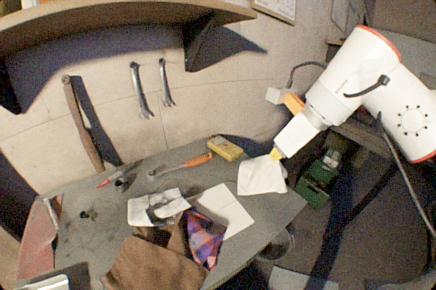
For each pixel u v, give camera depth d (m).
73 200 0.277
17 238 0.158
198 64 0.410
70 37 0.192
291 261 0.751
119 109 0.343
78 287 0.127
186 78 0.412
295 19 0.500
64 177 0.310
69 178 0.322
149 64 0.333
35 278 0.101
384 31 1.388
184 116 0.472
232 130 0.639
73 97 0.238
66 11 0.097
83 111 0.286
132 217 0.259
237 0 0.356
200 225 0.245
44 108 0.218
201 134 0.550
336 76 0.154
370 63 0.112
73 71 0.232
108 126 0.343
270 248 0.835
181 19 0.271
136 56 0.305
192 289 0.156
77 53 0.219
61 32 0.154
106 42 0.247
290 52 0.611
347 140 1.468
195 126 0.517
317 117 0.202
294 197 0.322
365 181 1.283
